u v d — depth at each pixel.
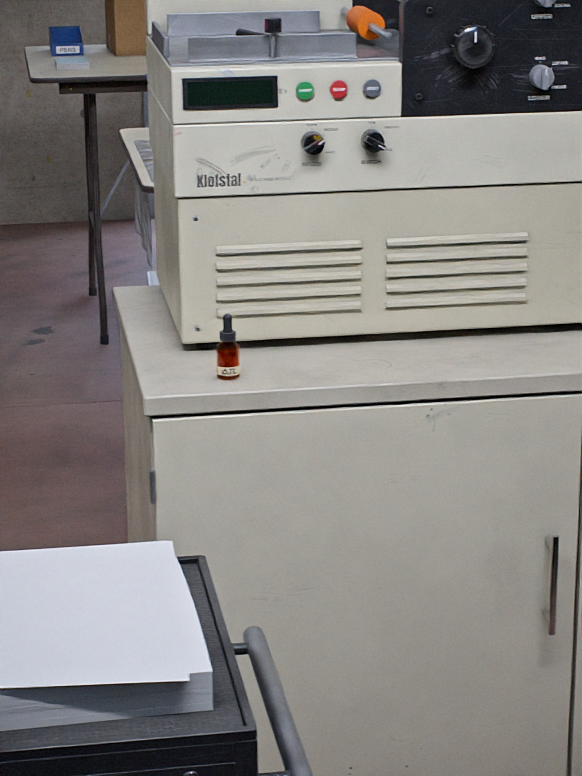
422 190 2.764
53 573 2.102
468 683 2.812
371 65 2.688
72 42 6.283
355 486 2.681
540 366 2.712
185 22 2.972
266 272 2.763
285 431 2.637
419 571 2.740
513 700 2.834
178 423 2.607
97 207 5.989
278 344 2.829
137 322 2.952
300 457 2.653
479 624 2.784
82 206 7.704
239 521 2.669
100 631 1.966
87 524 4.516
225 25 2.984
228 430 2.623
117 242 7.351
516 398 2.682
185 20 2.971
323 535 2.697
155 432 2.606
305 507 2.679
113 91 5.746
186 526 2.657
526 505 2.736
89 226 6.367
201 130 2.676
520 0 2.694
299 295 2.776
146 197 7.739
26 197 7.654
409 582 2.743
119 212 7.738
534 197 2.796
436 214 2.779
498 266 2.816
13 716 1.884
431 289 2.808
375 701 2.796
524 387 2.677
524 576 2.772
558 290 2.848
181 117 2.666
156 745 1.861
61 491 4.731
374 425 2.657
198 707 1.923
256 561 2.692
